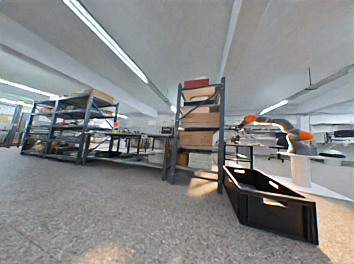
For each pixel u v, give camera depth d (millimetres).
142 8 1140
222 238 495
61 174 1200
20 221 540
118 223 554
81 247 428
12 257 383
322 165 2471
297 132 1176
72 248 422
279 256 427
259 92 2908
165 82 2608
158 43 1550
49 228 507
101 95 1975
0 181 965
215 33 1370
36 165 1496
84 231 499
